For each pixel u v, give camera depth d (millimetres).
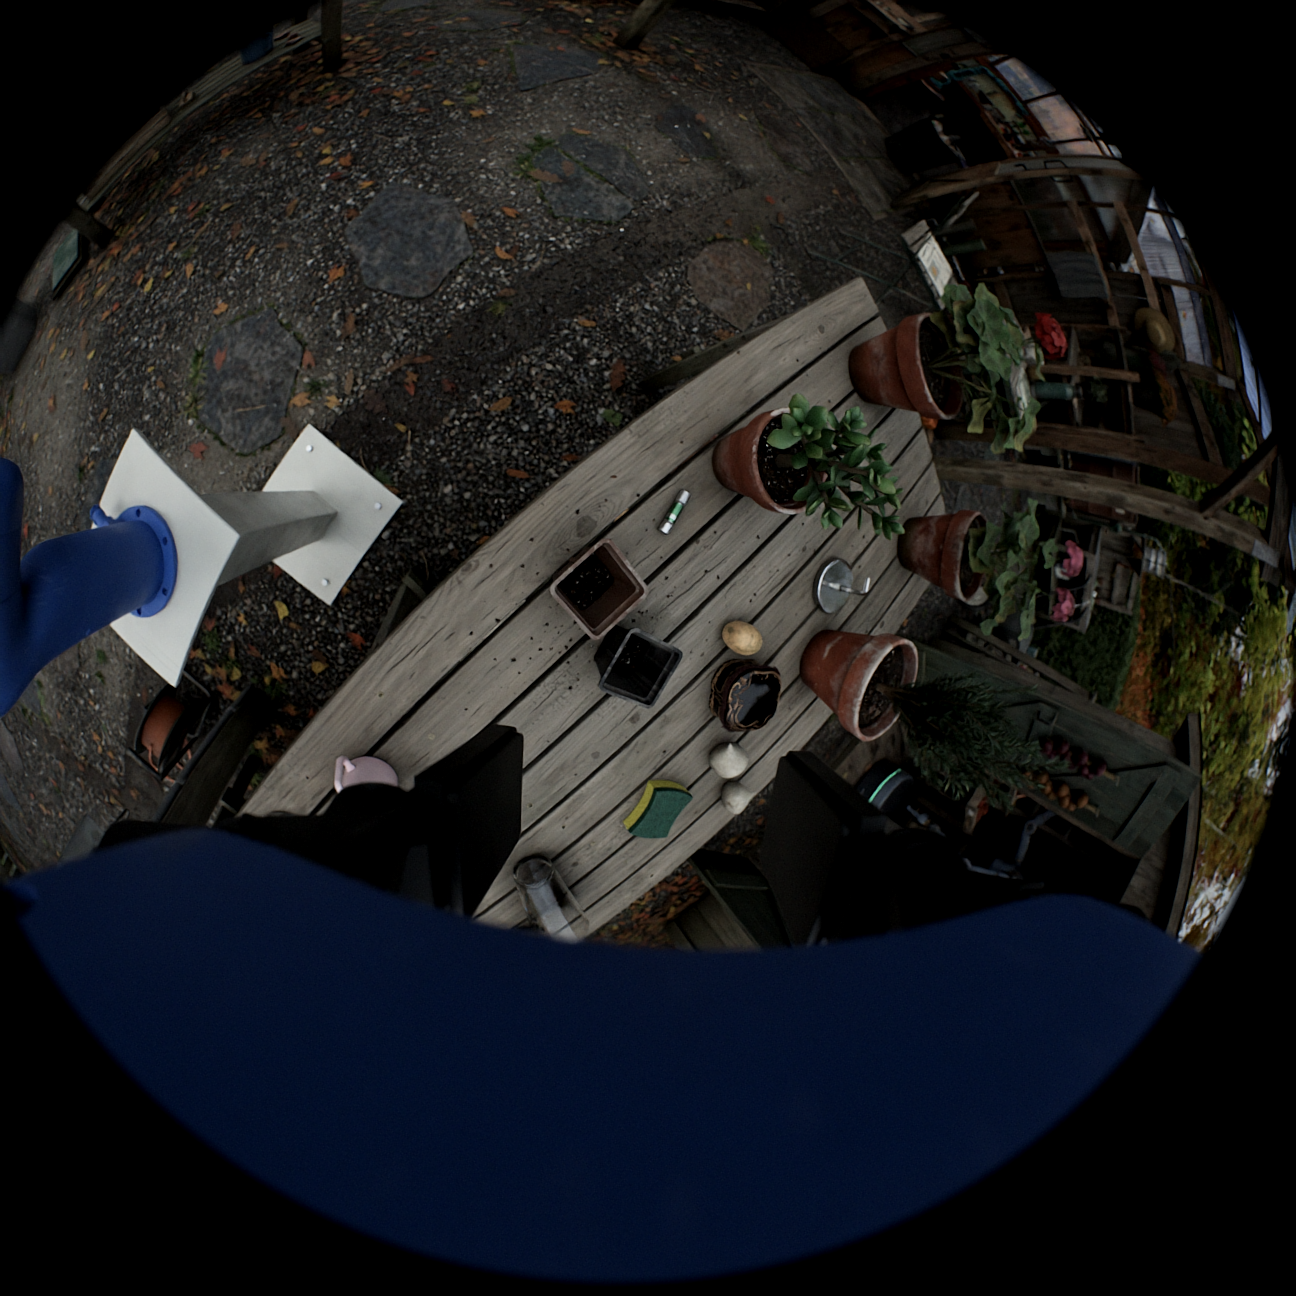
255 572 901
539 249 951
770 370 459
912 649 504
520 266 948
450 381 983
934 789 2636
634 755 533
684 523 470
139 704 763
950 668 1593
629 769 537
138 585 223
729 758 549
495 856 76
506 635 426
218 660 890
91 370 389
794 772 80
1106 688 2460
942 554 537
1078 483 936
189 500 273
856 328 549
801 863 66
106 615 176
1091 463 1992
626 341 1139
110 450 549
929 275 964
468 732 437
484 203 832
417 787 58
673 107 843
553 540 418
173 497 262
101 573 163
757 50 718
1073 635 3070
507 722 452
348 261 751
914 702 445
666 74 752
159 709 673
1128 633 2424
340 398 881
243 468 812
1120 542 2230
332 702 368
